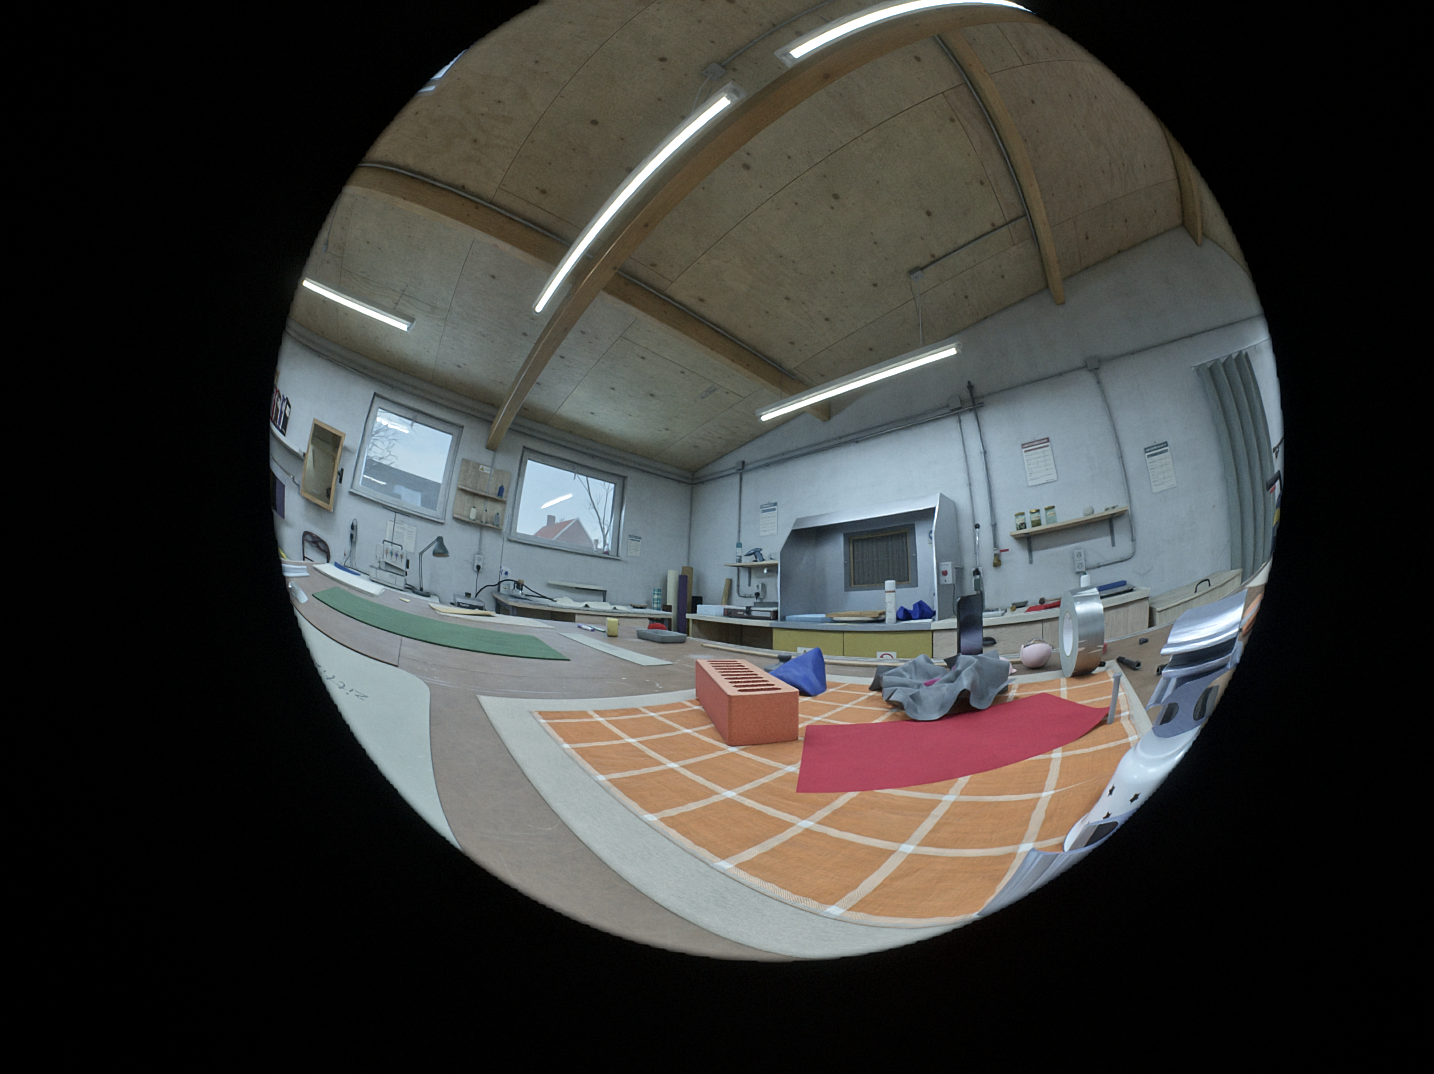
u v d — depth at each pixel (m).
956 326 2.755
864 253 2.115
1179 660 0.089
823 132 1.410
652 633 1.216
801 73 0.890
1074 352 2.147
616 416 3.327
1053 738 0.241
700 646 1.191
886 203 1.798
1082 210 1.656
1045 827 0.100
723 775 0.276
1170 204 1.240
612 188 1.527
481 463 2.700
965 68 0.938
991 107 1.074
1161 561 1.434
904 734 0.365
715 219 1.816
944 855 0.119
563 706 0.402
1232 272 0.893
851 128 1.389
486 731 0.244
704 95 1.175
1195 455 1.377
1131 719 0.189
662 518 4.082
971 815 0.160
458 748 0.179
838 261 2.161
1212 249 1.082
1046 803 0.126
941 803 0.192
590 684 0.550
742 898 0.097
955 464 2.600
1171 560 1.378
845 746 0.349
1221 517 1.119
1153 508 1.564
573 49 0.753
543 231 1.602
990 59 0.879
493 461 2.777
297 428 1.065
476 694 0.336
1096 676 0.374
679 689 0.607
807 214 1.848
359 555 1.585
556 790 0.185
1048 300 2.338
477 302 1.896
